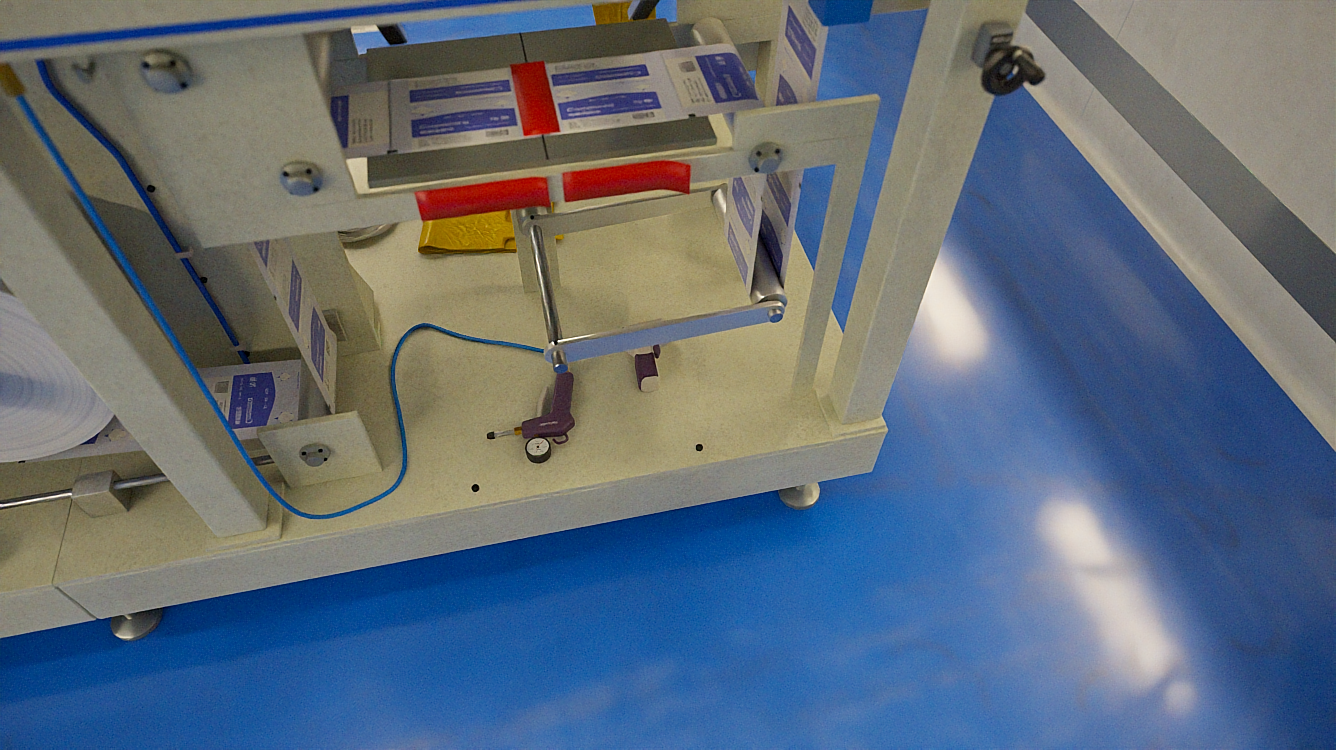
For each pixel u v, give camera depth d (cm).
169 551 143.1
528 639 163.0
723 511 181.1
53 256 94.8
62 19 74.6
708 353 172.0
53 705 154.2
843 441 160.6
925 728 153.7
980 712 155.6
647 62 126.0
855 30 304.5
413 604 167.1
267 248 126.4
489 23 304.2
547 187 112.2
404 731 152.2
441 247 188.2
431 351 171.4
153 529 145.6
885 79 285.1
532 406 163.1
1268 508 183.3
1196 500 184.3
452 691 156.7
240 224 106.9
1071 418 197.7
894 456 190.4
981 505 182.8
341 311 161.2
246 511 139.1
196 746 150.1
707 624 165.4
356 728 152.4
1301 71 189.7
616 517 163.3
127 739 150.7
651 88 121.8
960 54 100.8
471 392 165.0
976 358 208.7
